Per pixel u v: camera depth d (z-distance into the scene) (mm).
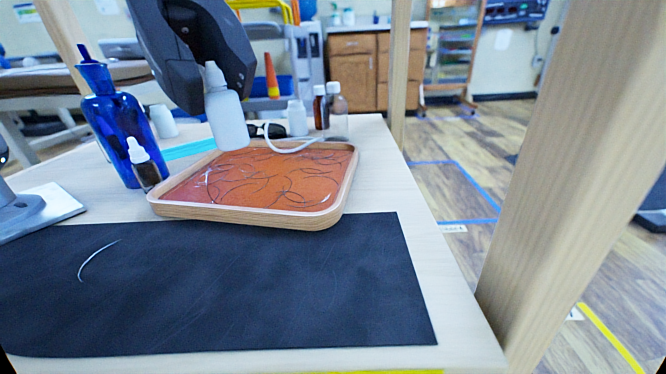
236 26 244
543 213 177
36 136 2476
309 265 278
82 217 385
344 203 366
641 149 136
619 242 1066
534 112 181
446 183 1549
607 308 826
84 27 2870
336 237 314
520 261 203
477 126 2424
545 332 218
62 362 207
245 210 332
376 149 553
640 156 138
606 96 133
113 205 409
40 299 259
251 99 1545
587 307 831
